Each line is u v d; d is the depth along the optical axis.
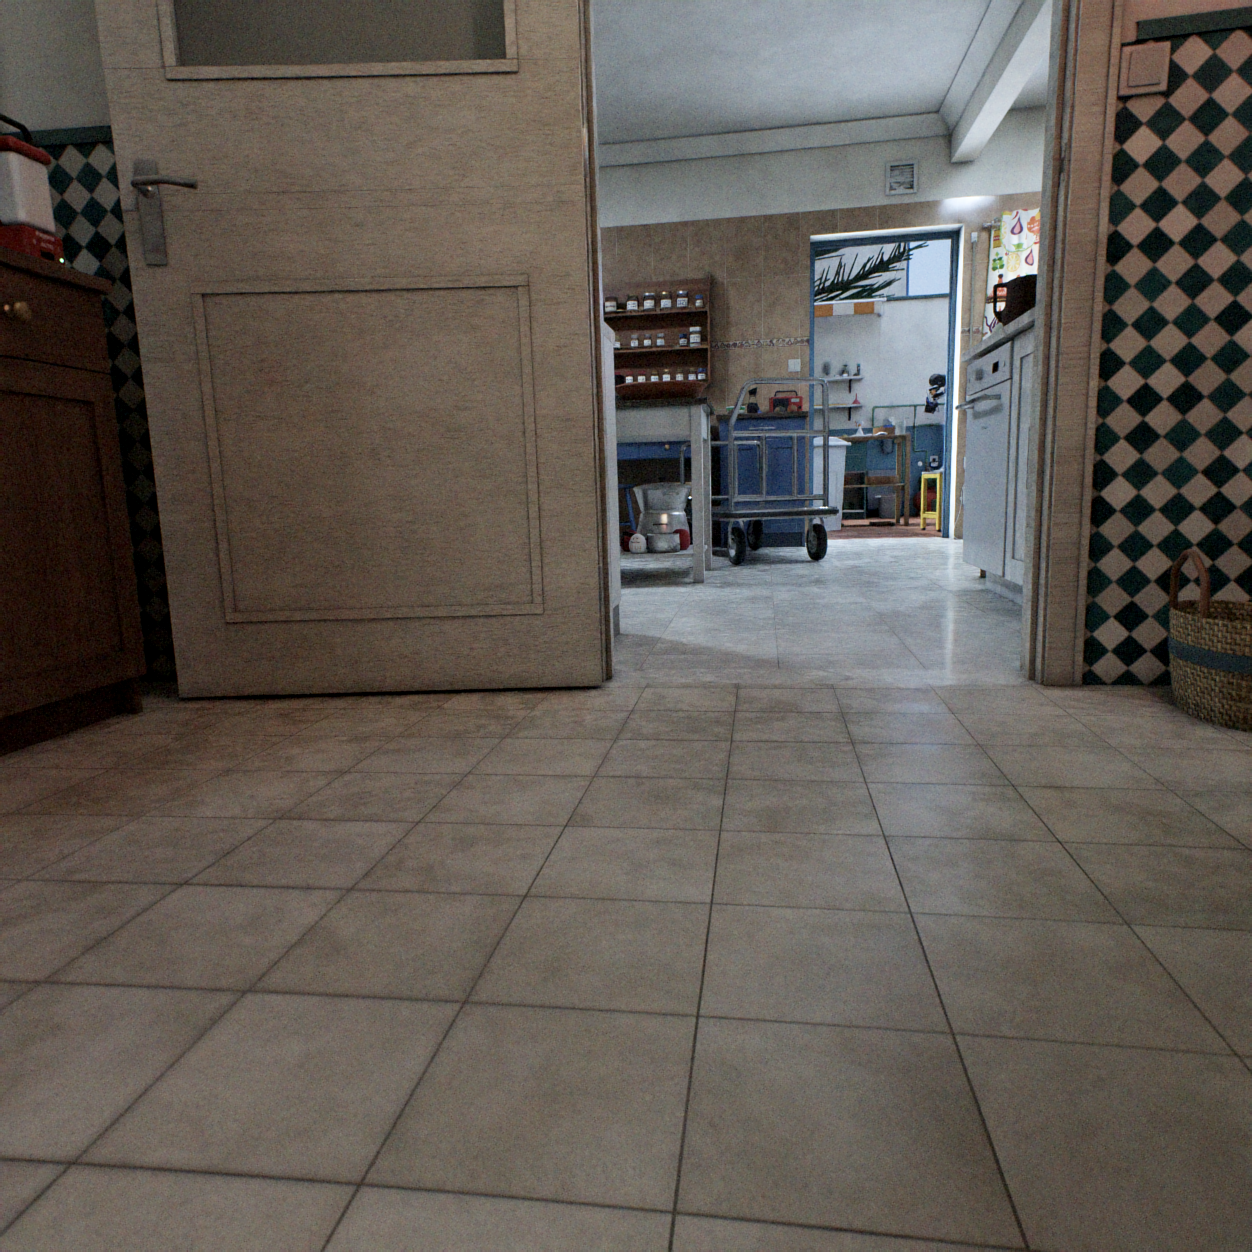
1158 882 0.962
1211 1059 0.677
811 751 1.451
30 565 1.577
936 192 5.886
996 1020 0.727
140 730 1.717
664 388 3.881
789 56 4.921
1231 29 1.646
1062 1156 0.584
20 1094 0.679
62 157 2.006
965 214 5.881
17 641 1.549
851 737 1.524
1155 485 1.778
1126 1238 0.523
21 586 1.558
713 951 0.842
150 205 1.794
